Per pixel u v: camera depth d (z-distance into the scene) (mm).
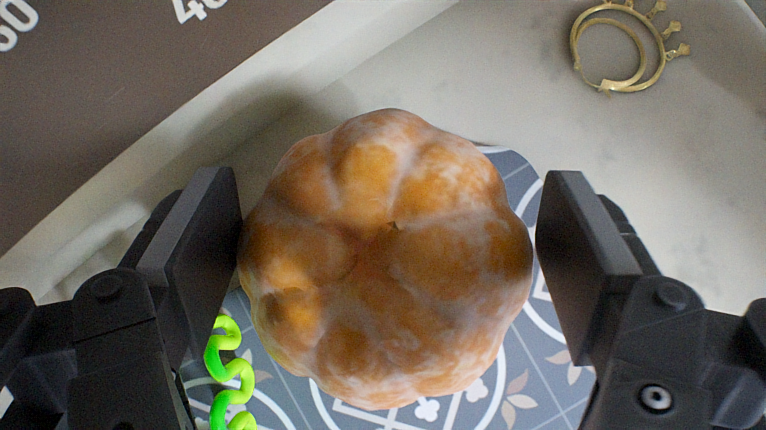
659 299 68
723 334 69
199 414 155
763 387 63
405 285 95
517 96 154
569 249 93
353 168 99
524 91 154
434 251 93
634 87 147
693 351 60
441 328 94
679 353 60
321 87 163
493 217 101
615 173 147
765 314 65
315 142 111
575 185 99
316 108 164
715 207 141
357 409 148
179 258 81
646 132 147
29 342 67
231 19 118
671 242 142
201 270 91
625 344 62
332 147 106
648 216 144
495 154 151
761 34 144
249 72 137
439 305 94
